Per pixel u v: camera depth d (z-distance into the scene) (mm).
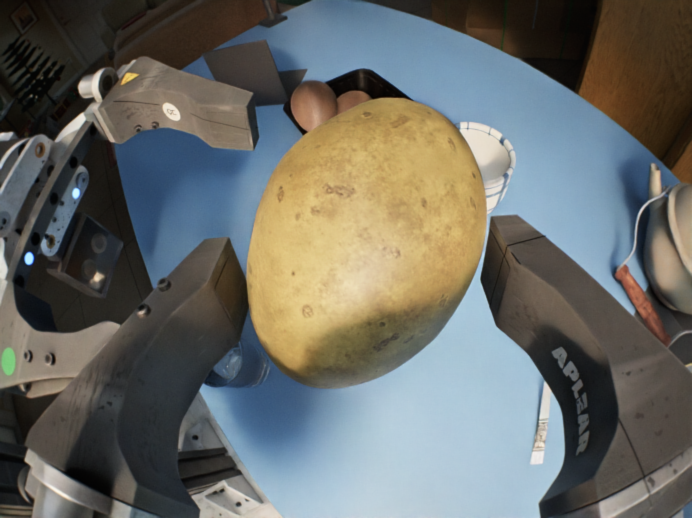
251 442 287
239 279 100
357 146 74
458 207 74
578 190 344
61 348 67
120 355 63
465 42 526
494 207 325
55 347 67
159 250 419
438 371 290
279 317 80
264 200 88
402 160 73
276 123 489
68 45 2963
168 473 57
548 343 68
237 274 99
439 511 226
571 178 353
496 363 282
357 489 251
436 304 76
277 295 80
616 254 297
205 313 82
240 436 291
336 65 541
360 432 277
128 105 119
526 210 346
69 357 67
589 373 53
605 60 464
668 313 246
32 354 64
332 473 262
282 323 80
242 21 869
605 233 312
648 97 419
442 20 1719
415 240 69
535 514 200
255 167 451
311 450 276
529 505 207
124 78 118
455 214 73
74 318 1281
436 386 284
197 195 451
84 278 155
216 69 451
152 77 118
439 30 559
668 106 381
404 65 509
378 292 70
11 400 1106
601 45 445
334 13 671
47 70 2514
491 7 1272
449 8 1526
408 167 73
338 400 295
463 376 283
